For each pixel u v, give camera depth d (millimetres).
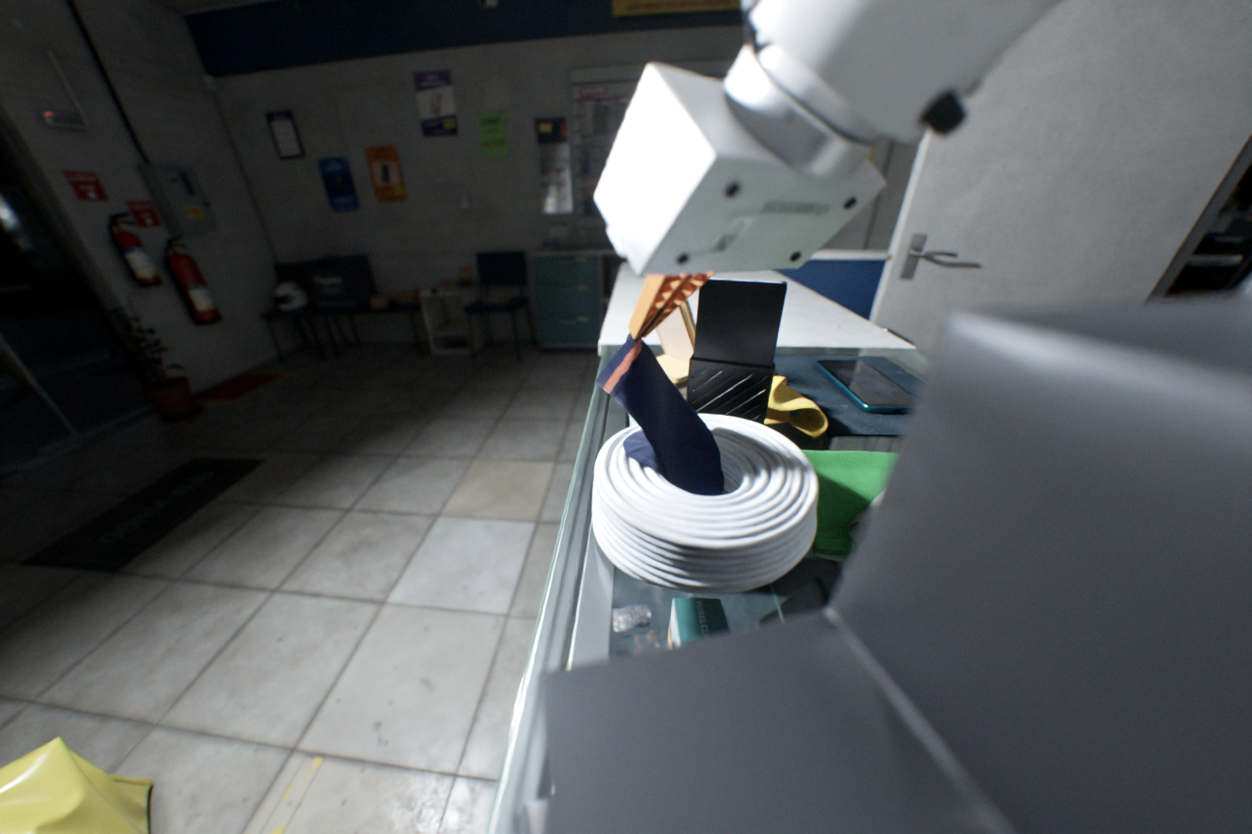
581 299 3207
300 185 3350
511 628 1256
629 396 294
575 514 349
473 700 1066
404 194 3312
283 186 3366
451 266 3591
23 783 654
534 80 2827
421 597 1365
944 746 89
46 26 2112
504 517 1715
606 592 278
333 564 1500
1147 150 1122
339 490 1909
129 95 2513
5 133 2039
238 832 823
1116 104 1077
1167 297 2758
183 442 2376
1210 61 1009
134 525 1708
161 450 2298
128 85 2504
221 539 1628
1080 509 61
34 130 2097
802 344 703
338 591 1390
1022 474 69
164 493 1913
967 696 82
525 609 1316
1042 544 67
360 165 3227
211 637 1235
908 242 1318
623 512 261
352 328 4007
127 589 1405
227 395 3008
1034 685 70
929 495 87
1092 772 62
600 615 262
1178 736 52
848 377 538
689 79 150
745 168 142
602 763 91
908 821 79
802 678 107
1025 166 1175
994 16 101
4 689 1089
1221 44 990
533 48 2730
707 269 198
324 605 1339
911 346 682
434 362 3463
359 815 850
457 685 1102
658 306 261
